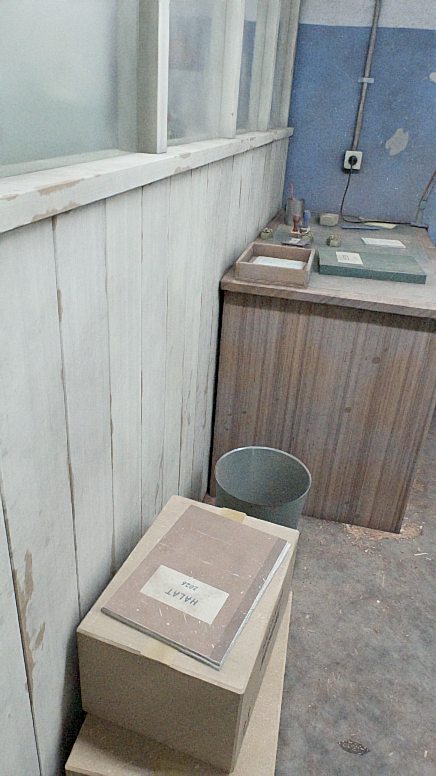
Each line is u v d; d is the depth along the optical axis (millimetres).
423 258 1923
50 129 761
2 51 636
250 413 1710
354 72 2384
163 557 970
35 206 541
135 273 884
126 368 915
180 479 1458
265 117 1967
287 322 1556
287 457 1625
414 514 1877
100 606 883
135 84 896
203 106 2308
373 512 1767
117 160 812
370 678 1323
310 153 2559
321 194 2626
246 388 1675
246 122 2410
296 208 2250
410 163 2487
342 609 1499
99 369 803
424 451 2234
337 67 2390
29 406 624
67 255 653
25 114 699
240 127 2312
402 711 1255
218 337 1656
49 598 762
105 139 931
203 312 1406
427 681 1326
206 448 1761
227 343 1625
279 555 994
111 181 703
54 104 760
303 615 1473
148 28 857
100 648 842
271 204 2324
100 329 783
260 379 1652
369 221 2439
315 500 1796
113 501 960
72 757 868
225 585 924
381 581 1599
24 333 589
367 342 1530
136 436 1027
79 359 732
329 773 1127
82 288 706
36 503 679
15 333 571
